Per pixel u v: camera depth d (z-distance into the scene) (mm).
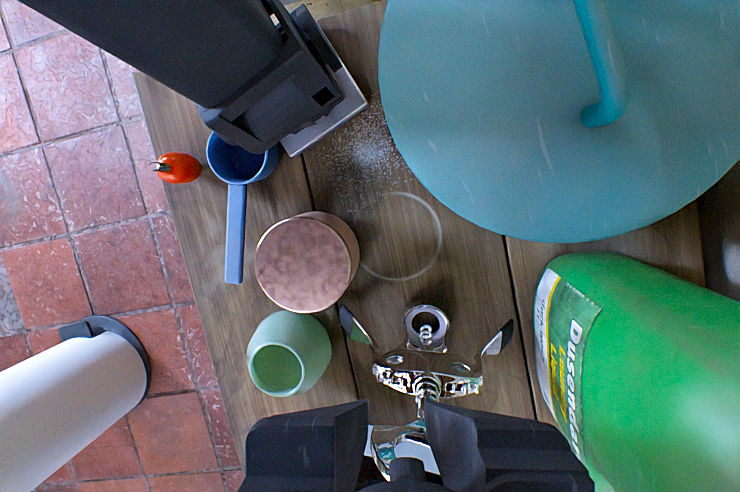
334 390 381
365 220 351
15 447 880
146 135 1178
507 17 177
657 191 178
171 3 133
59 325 1332
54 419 974
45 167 1246
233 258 338
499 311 345
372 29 326
